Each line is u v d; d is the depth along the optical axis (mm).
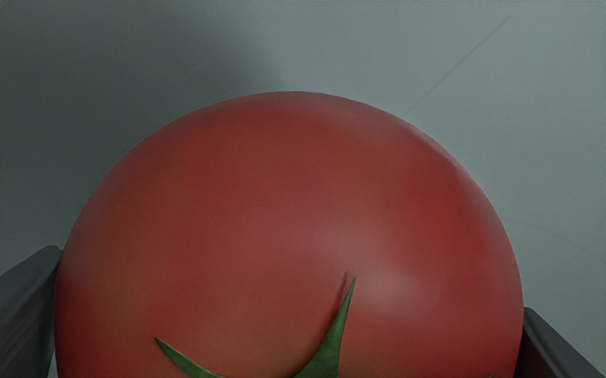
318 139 125
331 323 120
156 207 123
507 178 210
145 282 121
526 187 211
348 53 203
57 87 213
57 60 211
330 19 201
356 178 122
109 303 124
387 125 131
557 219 213
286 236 119
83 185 222
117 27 207
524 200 212
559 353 134
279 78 207
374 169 123
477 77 203
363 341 121
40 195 224
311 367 122
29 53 211
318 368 122
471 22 198
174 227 121
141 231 123
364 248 119
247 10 202
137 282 122
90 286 126
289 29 203
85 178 221
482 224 130
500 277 130
